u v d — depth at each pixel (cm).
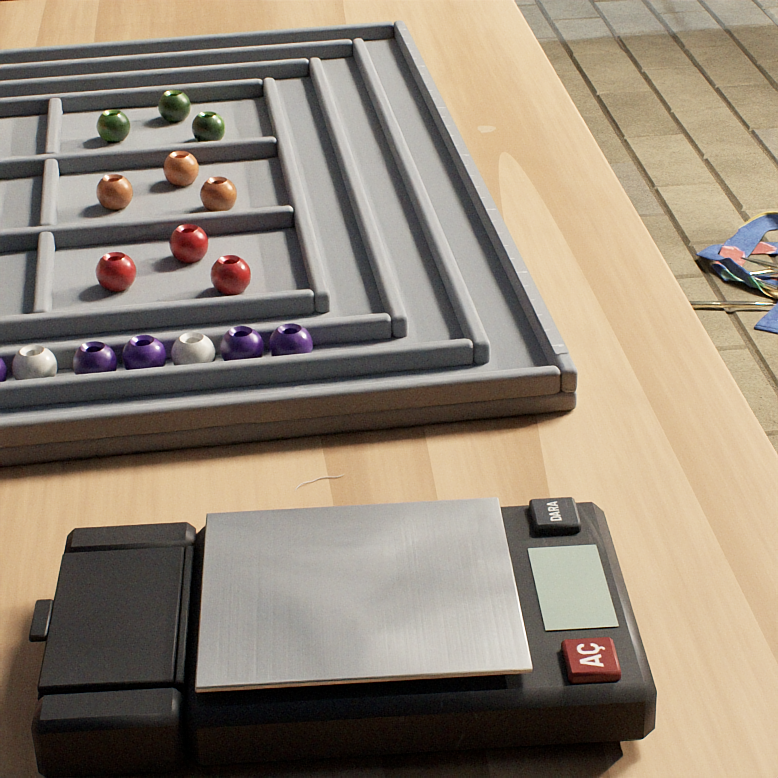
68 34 81.8
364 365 50.6
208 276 56.9
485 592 38.8
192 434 48.5
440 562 39.9
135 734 36.1
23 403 49.6
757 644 40.4
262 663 36.8
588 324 54.7
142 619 38.9
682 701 38.7
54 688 37.0
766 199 249.0
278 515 41.7
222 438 48.7
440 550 40.3
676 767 36.9
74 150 66.9
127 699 36.6
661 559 43.5
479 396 49.2
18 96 72.2
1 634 41.6
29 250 59.0
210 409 48.2
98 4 85.8
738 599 42.0
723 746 37.4
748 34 313.2
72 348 51.4
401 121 68.6
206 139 66.7
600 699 36.5
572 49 308.7
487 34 80.0
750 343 212.3
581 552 40.7
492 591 38.8
